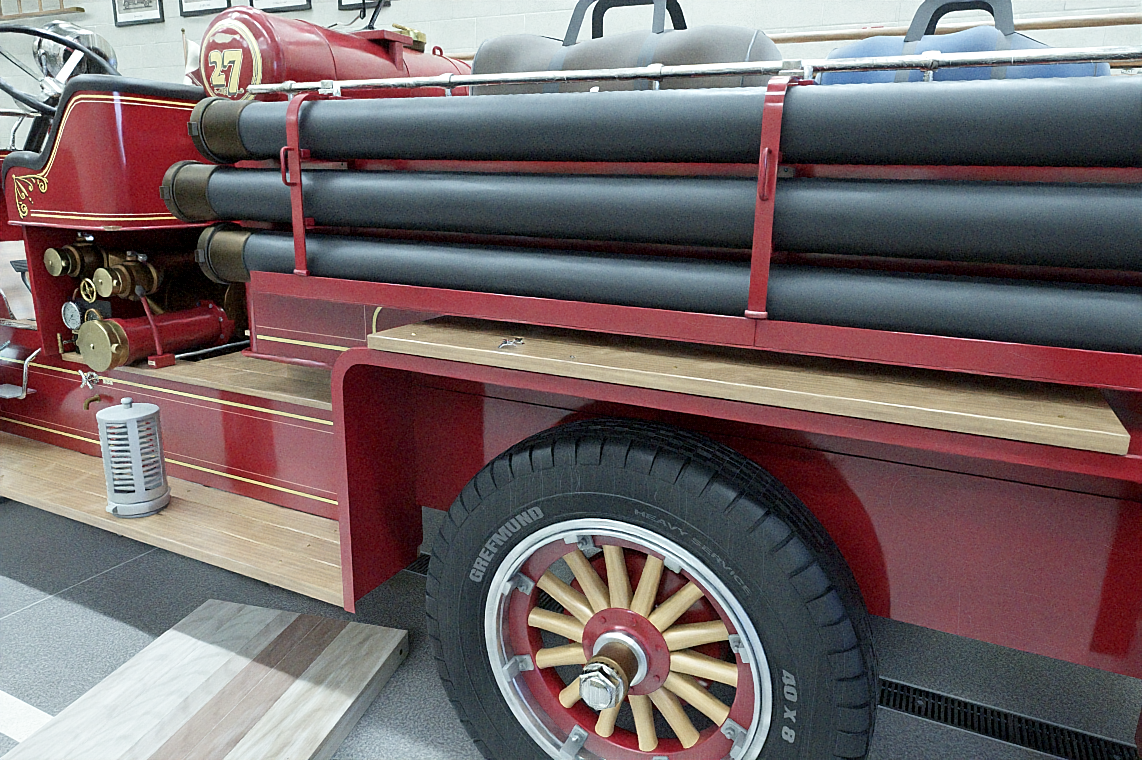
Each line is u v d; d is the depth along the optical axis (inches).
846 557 64.55
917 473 60.61
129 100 92.81
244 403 94.35
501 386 76.26
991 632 60.72
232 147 76.12
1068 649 58.53
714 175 62.70
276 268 76.76
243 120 74.49
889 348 52.42
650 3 75.31
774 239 55.46
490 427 77.77
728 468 59.55
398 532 82.14
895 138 50.27
